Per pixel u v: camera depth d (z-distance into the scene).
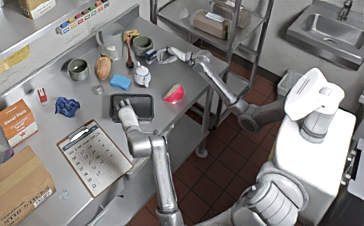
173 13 2.426
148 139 1.247
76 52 2.051
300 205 0.937
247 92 2.626
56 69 1.988
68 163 1.540
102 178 1.459
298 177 0.948
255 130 1.517
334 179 0.922
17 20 1.480
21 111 1.614
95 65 1.932
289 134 1.041
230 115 2.640
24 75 1.875
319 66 2.461
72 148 1.591
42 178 1.365
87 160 1.534
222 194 2.181
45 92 1.898
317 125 0.977
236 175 2.267
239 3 1.803
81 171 1.496
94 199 1.414
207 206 2.134
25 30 1.415
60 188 1.452
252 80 2.602
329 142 1.006
